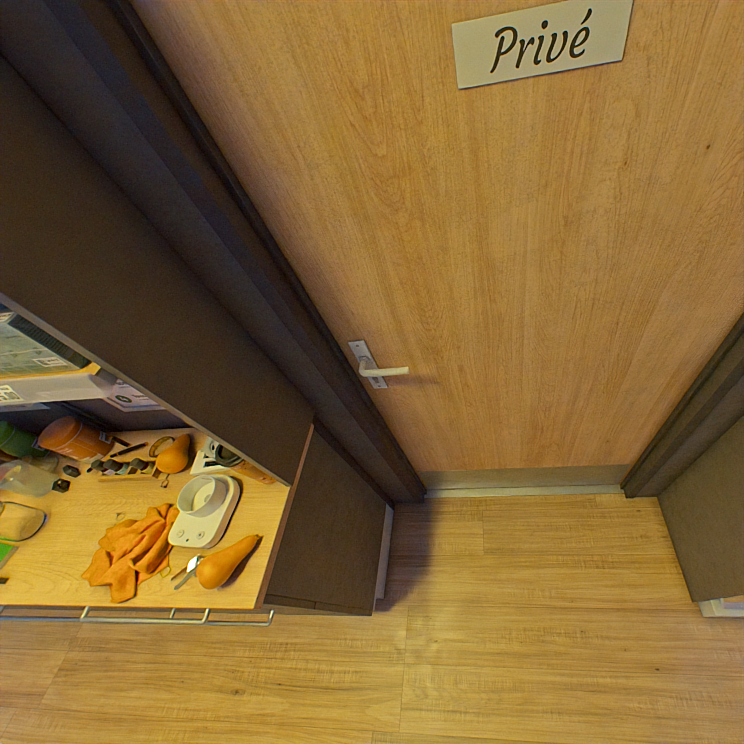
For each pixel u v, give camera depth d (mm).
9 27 363
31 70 391
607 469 1443
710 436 1065
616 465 1407
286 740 1234
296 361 808
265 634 1439
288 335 737
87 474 961
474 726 1185
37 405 935
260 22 397
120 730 1319
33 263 392
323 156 509
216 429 630
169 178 482
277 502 828
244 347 716
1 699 1437
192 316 596
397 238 613
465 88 442
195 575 752
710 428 1025
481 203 560
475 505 1628
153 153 457
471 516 1601
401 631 1377
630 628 1280
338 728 1233
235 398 681
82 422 947
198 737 1273
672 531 1411
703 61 416
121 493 907
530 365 895
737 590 1034
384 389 999
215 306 648
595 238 605
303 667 1353
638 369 899
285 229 603
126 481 928
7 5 350
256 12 391
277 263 634
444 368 913
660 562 1388
